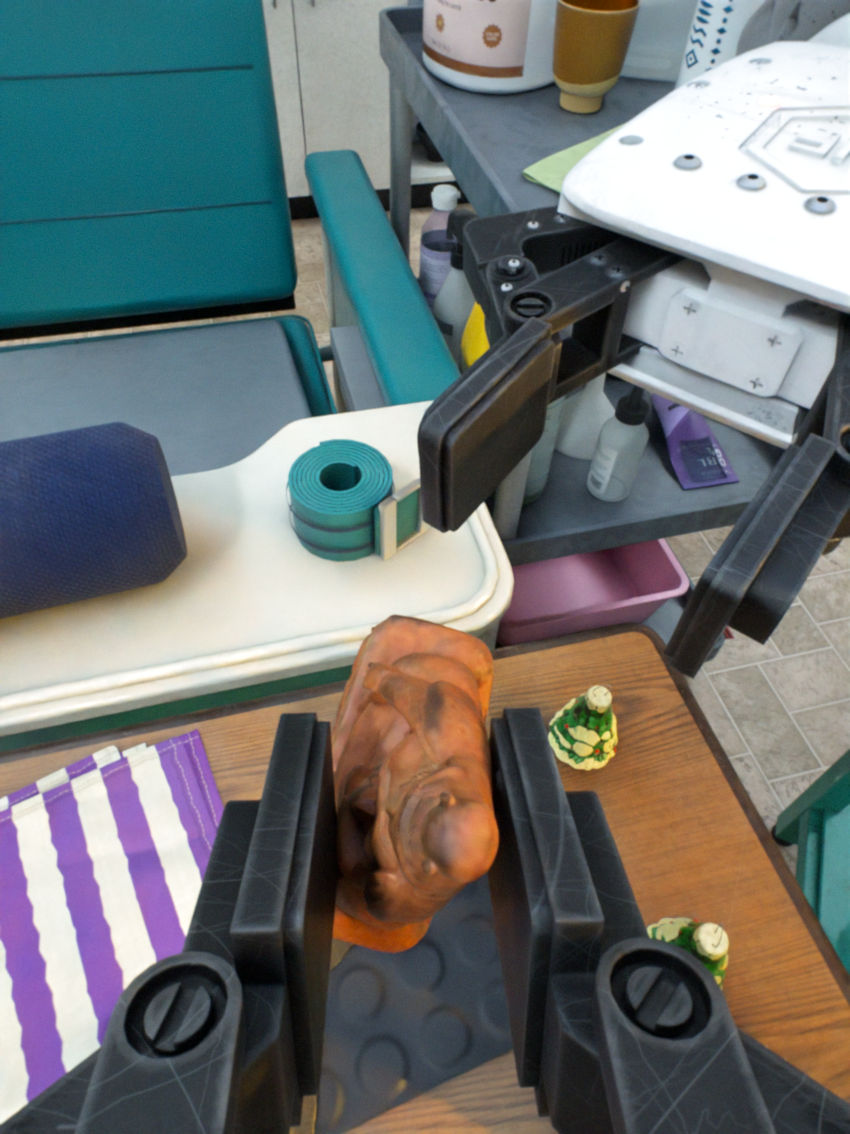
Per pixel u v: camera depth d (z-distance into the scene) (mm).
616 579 1274
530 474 860
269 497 564
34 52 870
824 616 1416
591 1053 73
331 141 2117
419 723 105
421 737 102
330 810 111
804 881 978
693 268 176
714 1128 62
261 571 520
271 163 997
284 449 597
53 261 1001
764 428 179
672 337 181
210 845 381
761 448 982
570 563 1294
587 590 1258
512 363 151
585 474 943
